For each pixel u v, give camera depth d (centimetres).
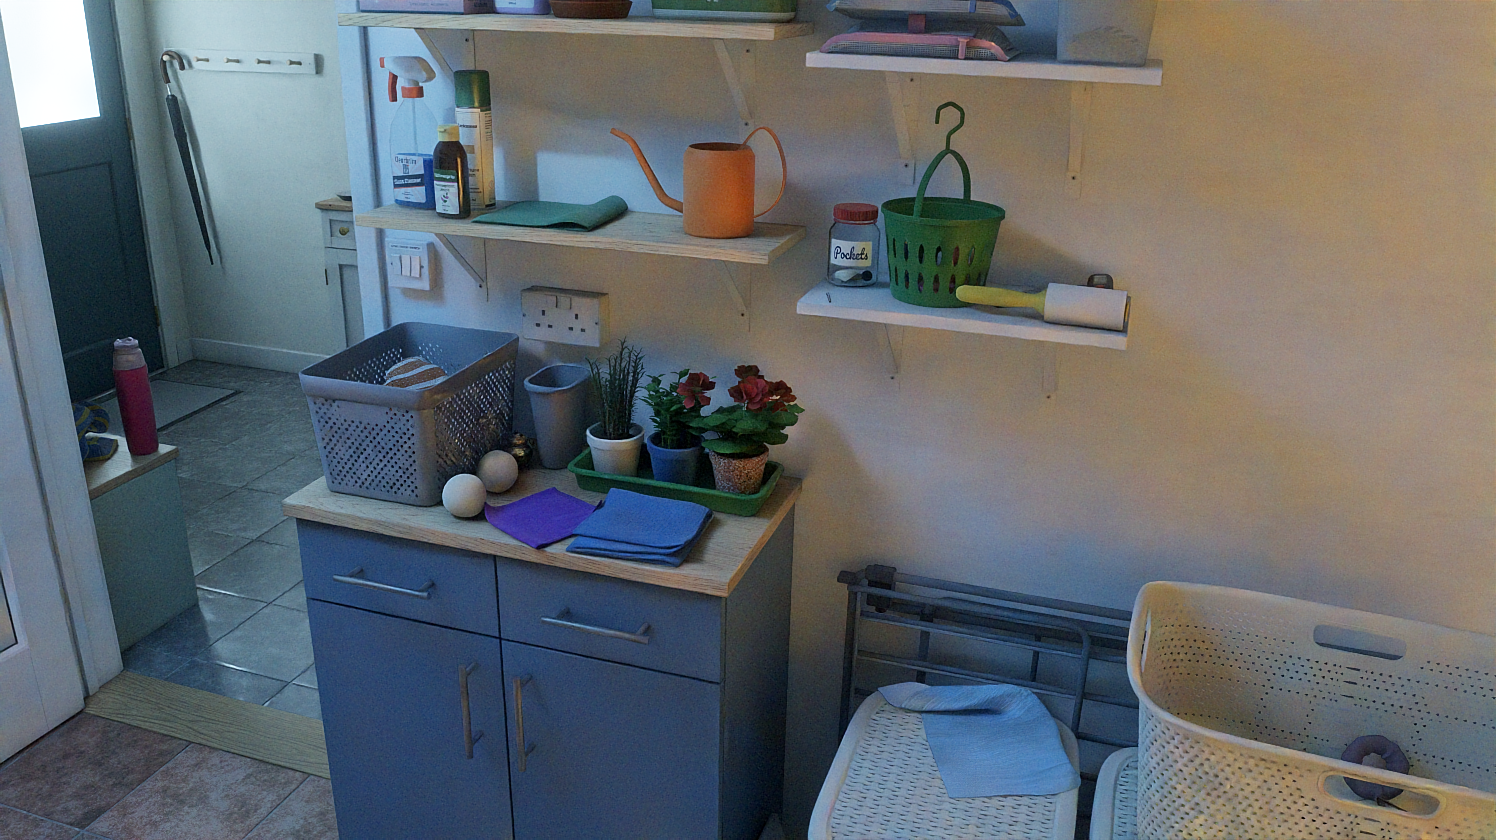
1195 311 168.3
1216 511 177.0
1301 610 163.0
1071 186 167.6
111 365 482.4
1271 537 175.7
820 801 161.3
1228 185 161.3
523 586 175.9
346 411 179.5
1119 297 151.1
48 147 439.1
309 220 481.6
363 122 198.4
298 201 480.2
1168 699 169.9
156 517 307.3
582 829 188.9
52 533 266.7
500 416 199.2
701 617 167.7
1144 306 170.3
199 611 321.6
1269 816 137.1
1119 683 191.4
